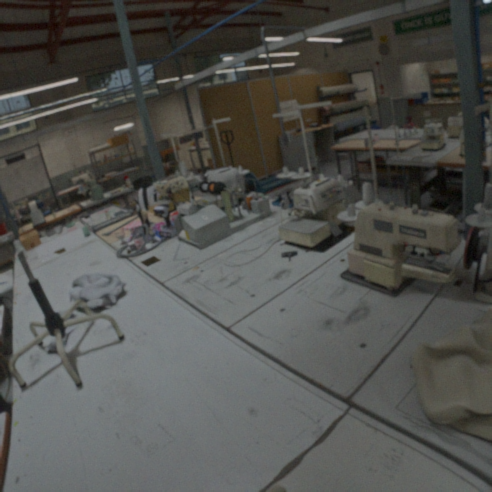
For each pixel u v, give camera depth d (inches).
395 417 27.61
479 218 43.81
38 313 63.73
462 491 20.14
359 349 37.99
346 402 31.98
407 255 45.33
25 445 31.42
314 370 36.57
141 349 47.07
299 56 415.80
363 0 310.70
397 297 45.56
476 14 44.58
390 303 44.72
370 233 47.89
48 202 296.66
